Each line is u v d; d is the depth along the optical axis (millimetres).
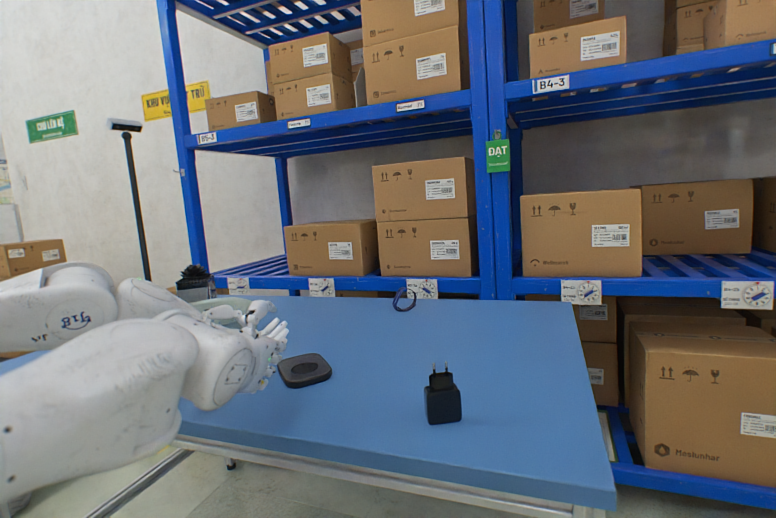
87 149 2985
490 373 723
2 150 4901
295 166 2372
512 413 590
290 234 1588
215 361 380
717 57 1019
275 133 1513
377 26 1349
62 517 1419
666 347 1209
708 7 1401
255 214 2523
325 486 1477
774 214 1373
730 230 1407
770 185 1394
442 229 1359
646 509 1270
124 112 2800
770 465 1122
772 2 990
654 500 1303
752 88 1343
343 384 722
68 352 297
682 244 1461
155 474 1292
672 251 1476
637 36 1693
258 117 1598
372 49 1362
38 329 457
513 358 779
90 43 2823
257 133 1541
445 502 1359
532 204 1253
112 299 497
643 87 1277
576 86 1139
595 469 463
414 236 1398
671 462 1211
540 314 1032
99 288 487
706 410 1158
